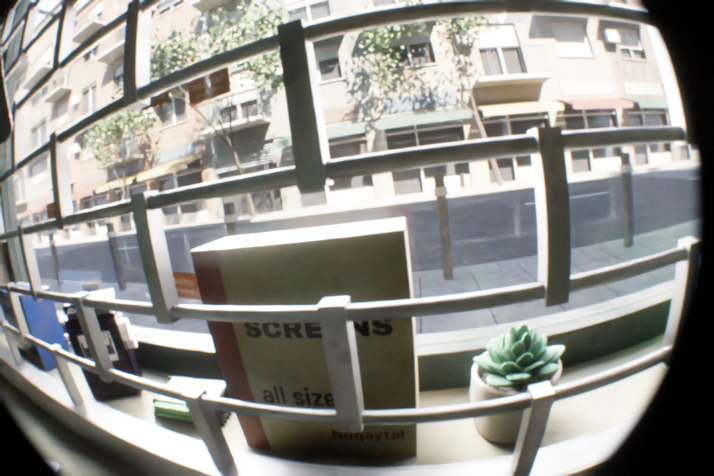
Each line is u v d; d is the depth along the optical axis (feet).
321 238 0.720
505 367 0.689
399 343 0.701
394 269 0.687
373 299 0.704
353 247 0.703
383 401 0.726
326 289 0.727
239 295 0.782
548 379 0.685
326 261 0.720
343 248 0.708
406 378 0.705
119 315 1.202
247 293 0.776
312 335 0.748
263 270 0.758
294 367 0.771
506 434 0.645
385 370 0.715
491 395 0.669
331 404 0.760
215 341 0.820
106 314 1.090
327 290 0.727
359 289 0.709
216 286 0.796
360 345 0.723
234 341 0.804
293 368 0.772
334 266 0.717
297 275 0.740
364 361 0.725
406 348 0.698
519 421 0.617
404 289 0.686
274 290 0.758
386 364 0.713
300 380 0.772
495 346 0.799
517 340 0.759
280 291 0.754
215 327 0.813
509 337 0.722
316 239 0.722
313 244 0.723
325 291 0.728
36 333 1.215
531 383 0.689
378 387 0.724
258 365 0.796
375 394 0.728
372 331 0.713
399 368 0.707
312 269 0.729
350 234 0.715
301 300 0.744
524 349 0.682
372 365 0.722
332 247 0.713
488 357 0.793
